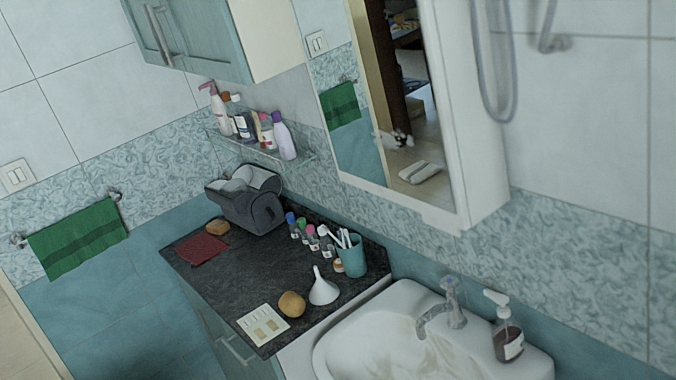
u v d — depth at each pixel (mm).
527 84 935
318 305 1577
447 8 879
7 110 1730
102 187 1952
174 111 2031
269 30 1293
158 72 1963
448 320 1385
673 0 693
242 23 1251
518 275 1191
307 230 1758
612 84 812
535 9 855
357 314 1503
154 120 1997
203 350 2357
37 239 1794
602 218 941
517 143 1015
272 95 1744
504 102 994
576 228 998
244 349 1725
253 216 1947
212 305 1708
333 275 1682
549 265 1099
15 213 1816
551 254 1080
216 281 1816
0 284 1849
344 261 1617
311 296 1592
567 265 1060
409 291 1530
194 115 2077
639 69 769
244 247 1956
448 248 1357
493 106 999
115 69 1880
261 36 1285
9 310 3662
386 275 1646
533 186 1034
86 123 1870
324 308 1559
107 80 1874
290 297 1553
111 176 1961
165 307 2206
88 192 1930
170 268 2177
